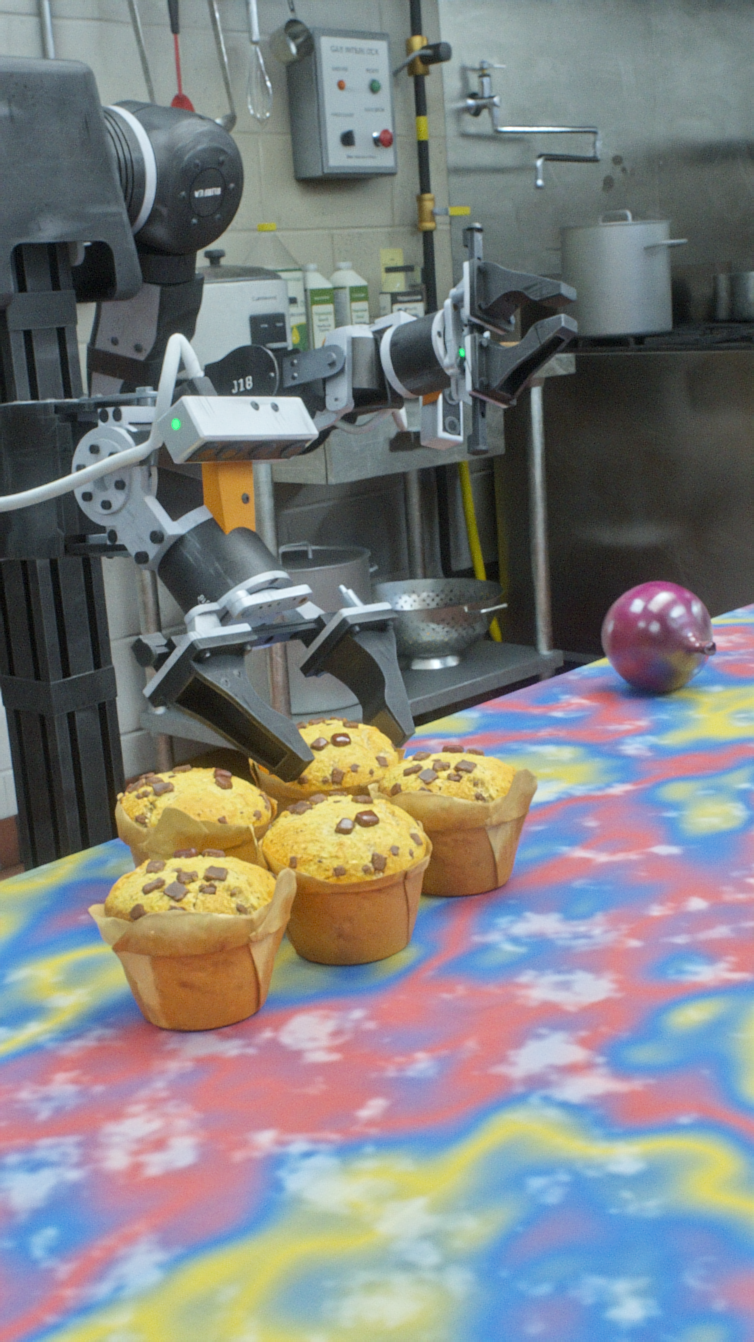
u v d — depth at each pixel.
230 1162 0.544
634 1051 0.603
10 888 0.811
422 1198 0.516
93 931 0.749
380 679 0.870
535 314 3.845
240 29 3.375
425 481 3.950
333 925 0.683
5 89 1.079
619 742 0.991
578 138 4.206
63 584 1.199
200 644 0.772
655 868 0.782
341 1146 0.550
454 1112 0.567
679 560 3.644
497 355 1.164
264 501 2.953
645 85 4.383
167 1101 0.588
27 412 0.904
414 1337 0.448
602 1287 0.465
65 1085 0.605
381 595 3.734
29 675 1.214
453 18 3.821
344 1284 0.474
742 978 0.658
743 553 3.526
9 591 1.207
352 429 1.274
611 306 3.680
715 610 3.607
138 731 3.408
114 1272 0.487
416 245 3.827
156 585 3.265
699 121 4.582
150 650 0.777
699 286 4.318
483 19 3.895
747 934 0.700
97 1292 0.478
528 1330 0.448
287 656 3.197
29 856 1.267
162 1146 0.557
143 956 0.629
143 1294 0.475
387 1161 0.539
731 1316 0.449
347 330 1.242
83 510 0.873
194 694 0.795
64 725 1.214
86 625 1.220
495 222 4.015
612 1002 0.644
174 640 0.785
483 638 4.140
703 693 1.090
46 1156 0.555
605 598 3.810
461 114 3.880
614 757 0.962
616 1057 0.599
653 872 0.777
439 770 0.751
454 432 1.282
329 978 0.683
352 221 3.670
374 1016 0.645
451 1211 0.507
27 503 0.860
